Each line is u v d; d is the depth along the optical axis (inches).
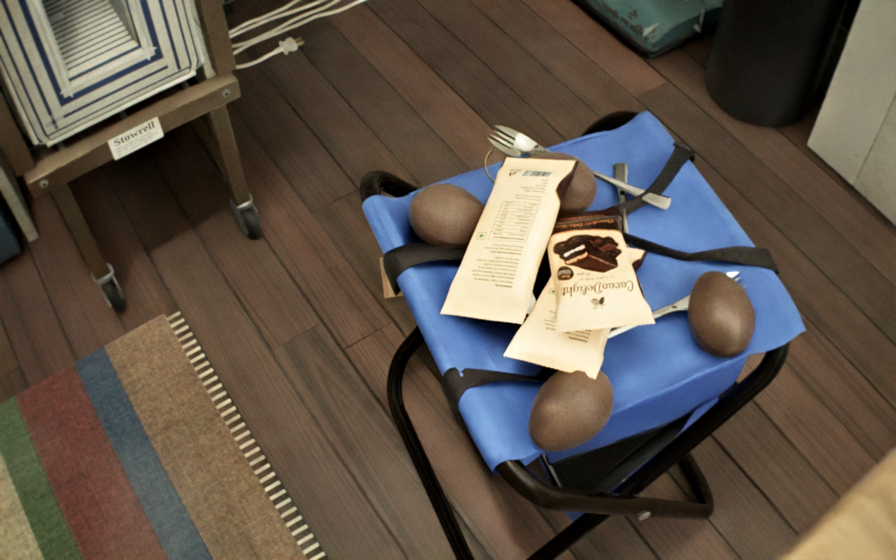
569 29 63.17
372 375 47.01
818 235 52.16
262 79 60.39
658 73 60.45
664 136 34.85
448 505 42.15
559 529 42.03
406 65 60.96
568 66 60.81
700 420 32.31
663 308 30.73
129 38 40.79
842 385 46.18
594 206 34.10
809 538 4.96
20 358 47.64
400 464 44.09
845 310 49.00
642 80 60.01
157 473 43.47
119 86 40.91
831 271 50.60
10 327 48.85
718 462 43.83
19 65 36.56
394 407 45.07
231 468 43.69
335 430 45.18
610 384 27.64
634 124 35.77
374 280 50.54
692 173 33.71
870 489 5.10
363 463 44.13
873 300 49.36
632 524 42.06
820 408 45.41
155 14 39.29
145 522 41.93
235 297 49.95
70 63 39.91
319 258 51.47
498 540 41.75
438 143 56.59
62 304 49.77
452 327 30.21
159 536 41.53
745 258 31.34
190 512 42.29
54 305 49.73
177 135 57.46
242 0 65.80
